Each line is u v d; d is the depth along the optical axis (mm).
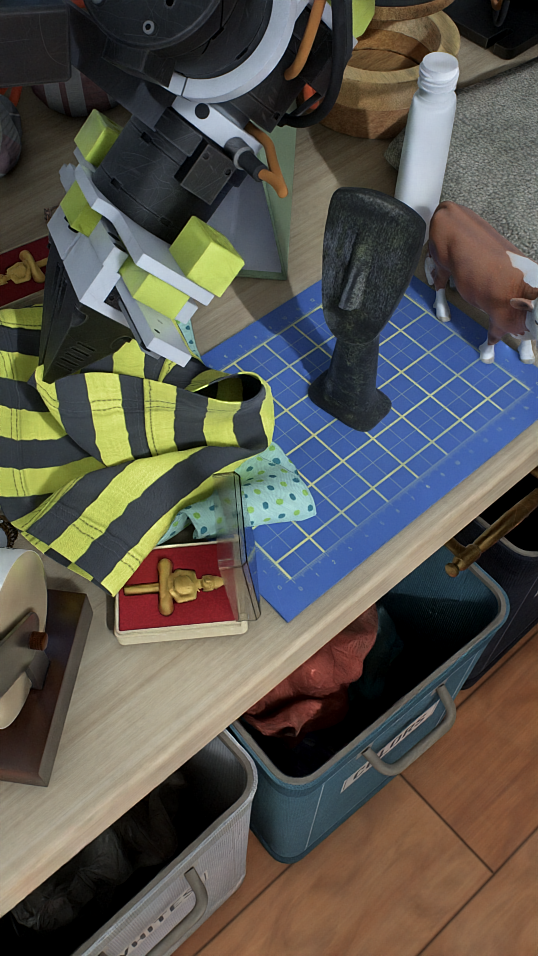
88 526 491
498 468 556
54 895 997
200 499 519
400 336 610
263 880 1265
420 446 561
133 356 531
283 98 421
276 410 576
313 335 610
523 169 634
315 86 415
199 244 410
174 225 436
